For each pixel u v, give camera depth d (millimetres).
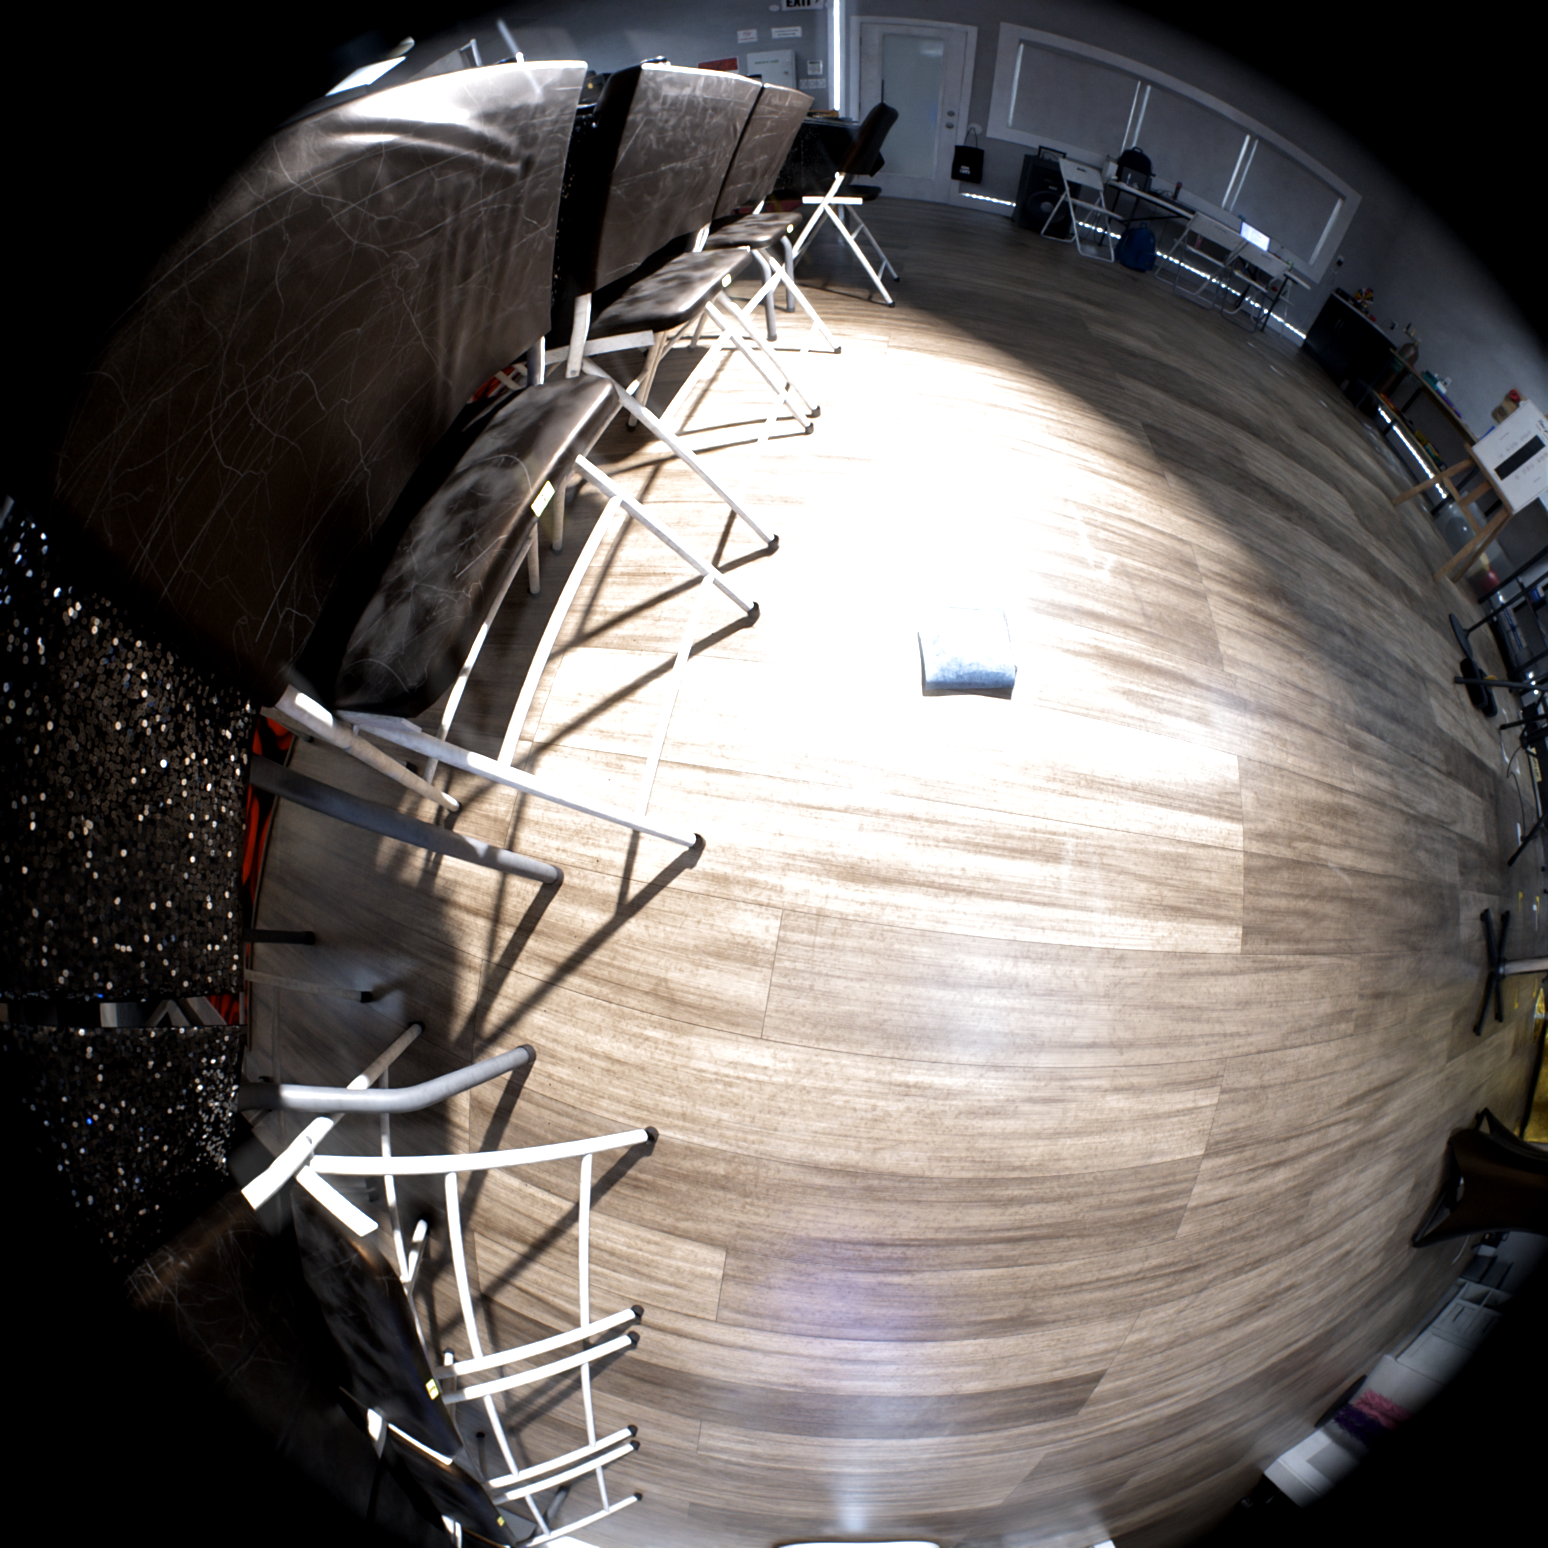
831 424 907
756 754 704
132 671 65
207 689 128
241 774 167
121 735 63
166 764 99
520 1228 505
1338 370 1526
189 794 118
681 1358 439
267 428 85
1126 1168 527
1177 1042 578
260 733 748
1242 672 741
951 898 648
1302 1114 509
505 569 291
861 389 952
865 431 898
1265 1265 408
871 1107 576
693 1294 486
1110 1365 386
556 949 634
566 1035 601
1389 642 790
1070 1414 343
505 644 769
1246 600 791
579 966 628
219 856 143
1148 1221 492
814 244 1426
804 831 675
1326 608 803
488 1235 495
